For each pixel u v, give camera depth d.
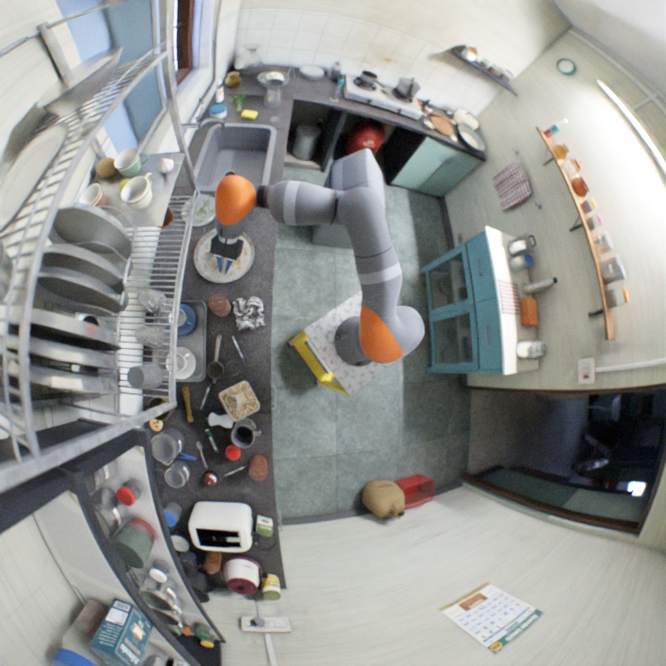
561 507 1.092
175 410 0.918
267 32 1.022
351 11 0.853
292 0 0.702
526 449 2.464
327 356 1.151
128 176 0.452
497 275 1.441
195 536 0.674
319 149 2.219
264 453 0.992
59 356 0.215
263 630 0.474
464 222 2.251
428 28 0.929
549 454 2.616
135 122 0.602
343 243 2.060
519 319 1.445
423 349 2.222
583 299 1.122
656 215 0.431
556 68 0.651
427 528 1.435
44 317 0.199
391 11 0.813
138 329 0.542
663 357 0.475
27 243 0.225
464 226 2.256
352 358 1.107
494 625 0.308
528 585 0.492
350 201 0.615
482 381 2.006
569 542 0.644
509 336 1.389
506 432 2.387
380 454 1.957
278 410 1.805
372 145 1.979
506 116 1.466
